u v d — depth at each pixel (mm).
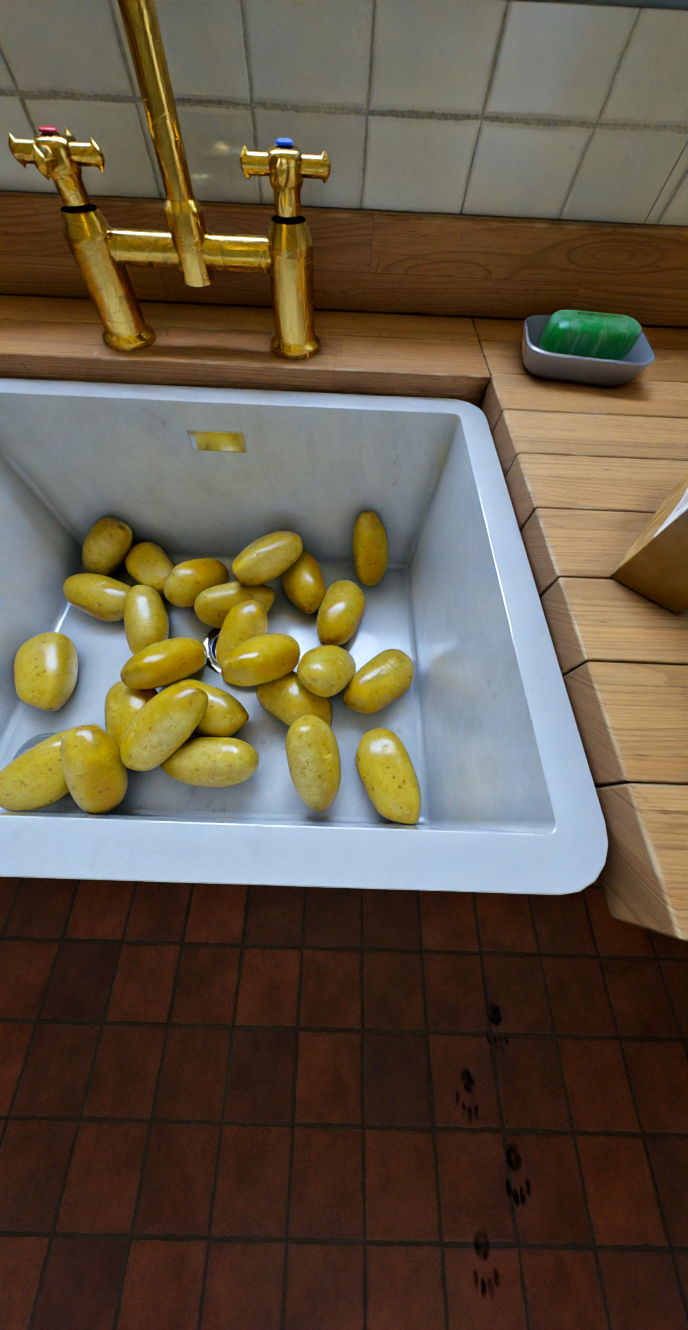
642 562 208
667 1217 686
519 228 333
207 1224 668
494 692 248
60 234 345
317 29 258
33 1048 769
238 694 439
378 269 360
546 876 167
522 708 213
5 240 350
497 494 290
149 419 357
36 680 388
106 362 337
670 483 271
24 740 406
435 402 349
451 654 335
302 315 318
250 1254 653
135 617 415
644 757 174
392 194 324
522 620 233
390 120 290
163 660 376
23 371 346
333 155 306
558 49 261
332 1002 816
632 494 264
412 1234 669
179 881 163
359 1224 672
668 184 314
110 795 331
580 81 272
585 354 318
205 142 302
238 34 260
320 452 383
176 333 359
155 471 409
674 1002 832
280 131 296
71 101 287
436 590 390
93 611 447
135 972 831
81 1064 759
